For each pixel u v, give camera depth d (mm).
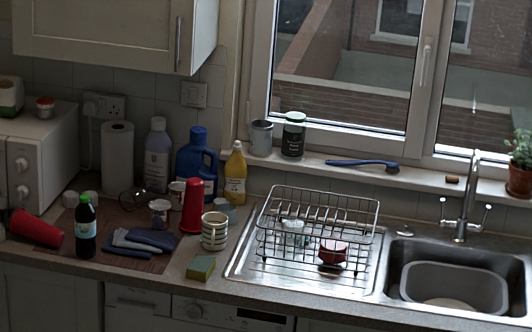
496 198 3055
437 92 3065
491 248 3035
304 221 2936
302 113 3138
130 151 3126
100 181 3254
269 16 3042
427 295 3036
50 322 2941
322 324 2731
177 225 3023
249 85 3184
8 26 3152
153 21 2715
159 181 3180
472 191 2777
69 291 2871
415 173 3154
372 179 3113
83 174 3291
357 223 3124
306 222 3042
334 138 3183
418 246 3058
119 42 2764
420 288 3026
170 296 2827
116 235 2891
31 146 2868
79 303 2873
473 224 3041
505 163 3155
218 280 2757
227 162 3120
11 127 2956
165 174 3170
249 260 2877
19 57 3195
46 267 2789
